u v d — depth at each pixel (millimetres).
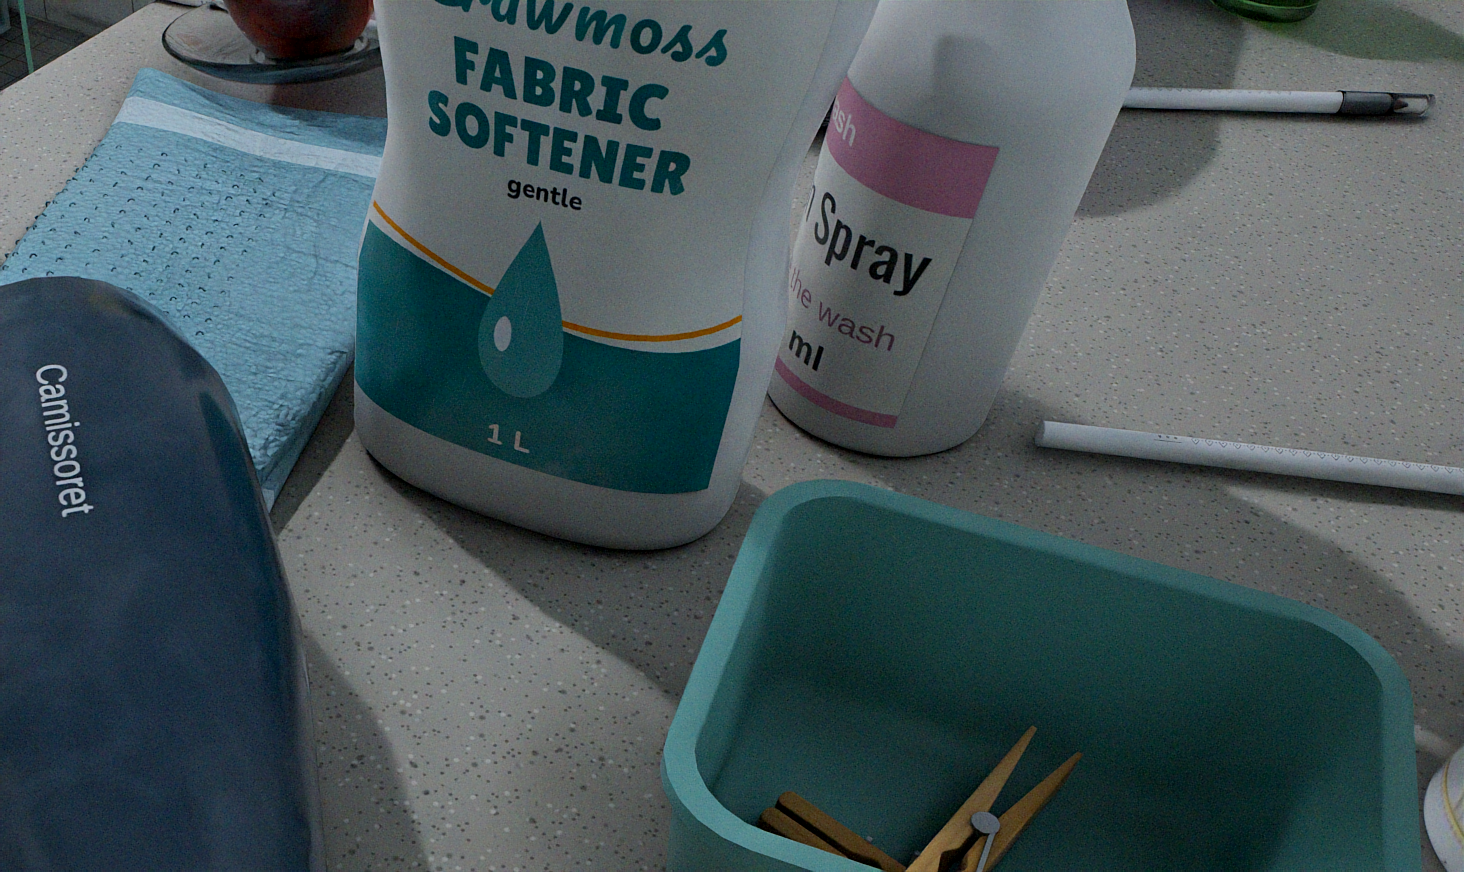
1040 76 338
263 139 511
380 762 343
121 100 550
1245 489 417
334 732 349
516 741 349
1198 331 468
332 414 429
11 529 273
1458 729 359
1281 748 308
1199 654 308
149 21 594
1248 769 316
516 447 374
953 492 413
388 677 361
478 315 352
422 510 402
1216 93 558
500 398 365
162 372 306
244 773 255
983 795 310
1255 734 312
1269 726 309
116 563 266
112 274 455
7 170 515
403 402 384
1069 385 447
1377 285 488
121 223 476
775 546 313
